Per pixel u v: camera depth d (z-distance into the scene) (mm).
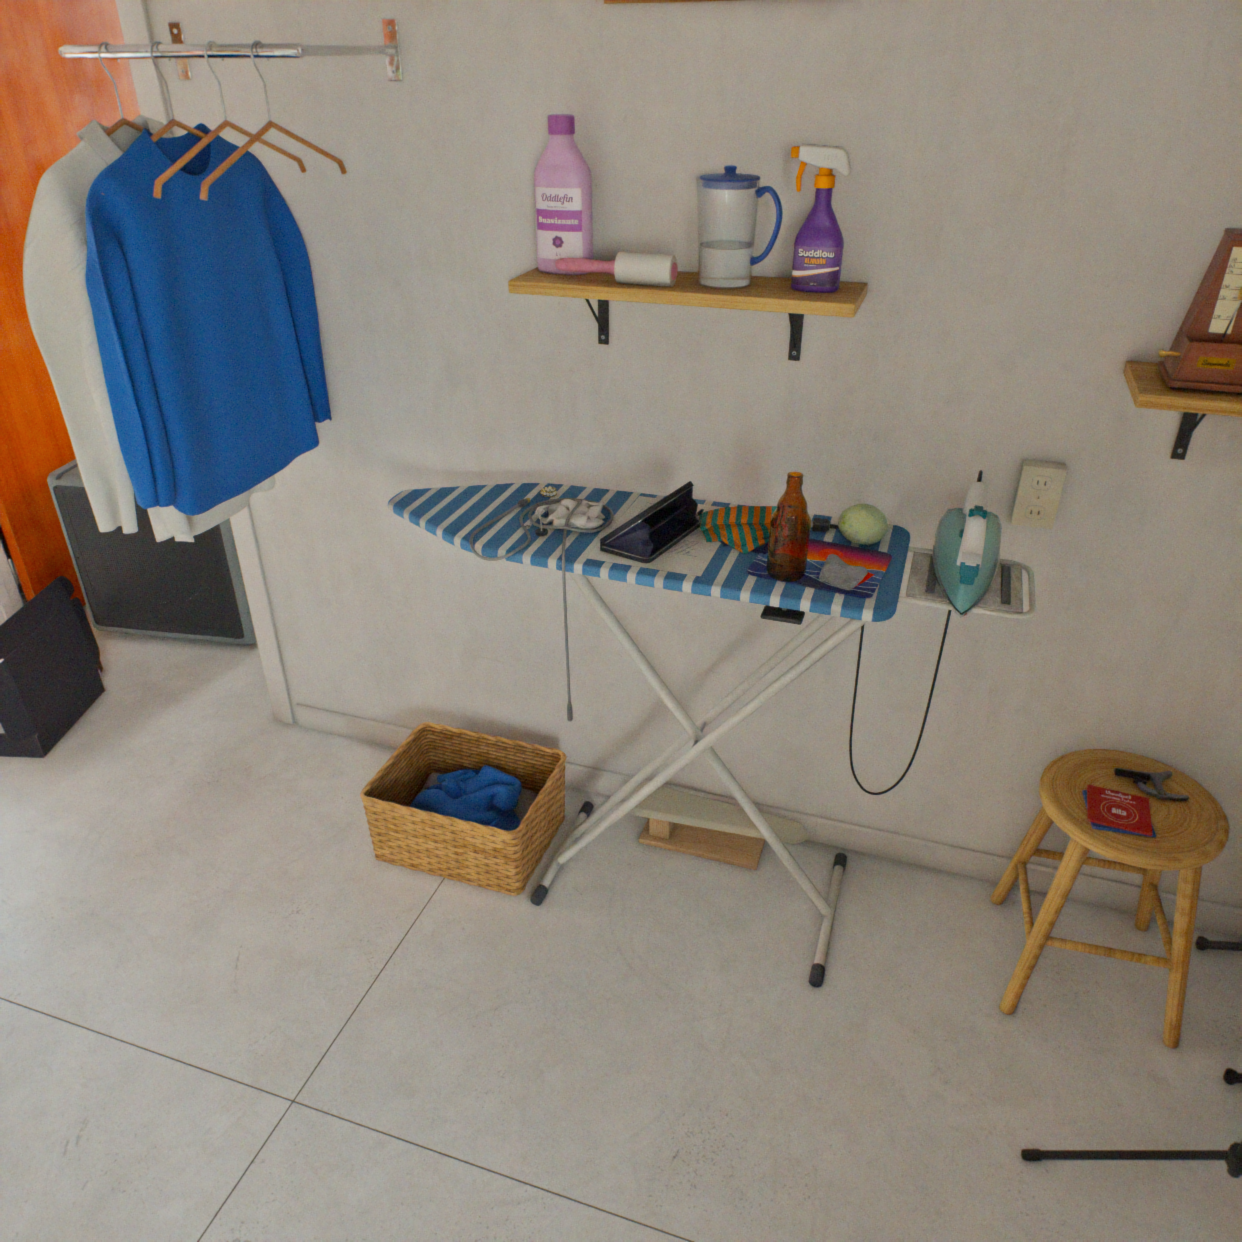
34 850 2358
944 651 2032
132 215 1627
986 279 1674
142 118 1788
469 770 2419
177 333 1756
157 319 1710
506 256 1934
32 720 2617
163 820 2448
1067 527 1829
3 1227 1602
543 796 2229
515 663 2429
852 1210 1619
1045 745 2060
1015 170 1584
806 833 2244
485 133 1833
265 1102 1790
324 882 2263
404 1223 1604
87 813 2472
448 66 1797
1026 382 1732
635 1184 1658
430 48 1792
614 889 2240
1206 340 1503
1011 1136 1728
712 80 1666
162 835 2401
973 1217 1608
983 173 1601
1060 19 1473
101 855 2343
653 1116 1763
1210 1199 1632
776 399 1894
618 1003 1972
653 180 1775
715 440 1975
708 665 2243
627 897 2219
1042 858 2197
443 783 2359
